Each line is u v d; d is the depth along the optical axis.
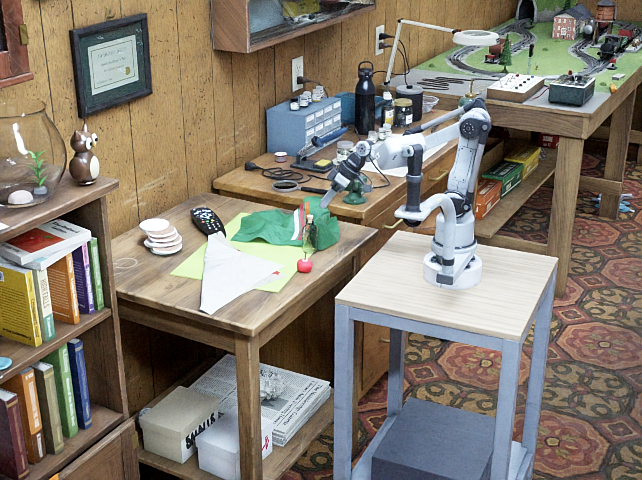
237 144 2.951
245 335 2.069
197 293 2.157
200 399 2.506
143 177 2.561
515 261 2.347
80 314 2.063
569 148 3.503
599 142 5.420
